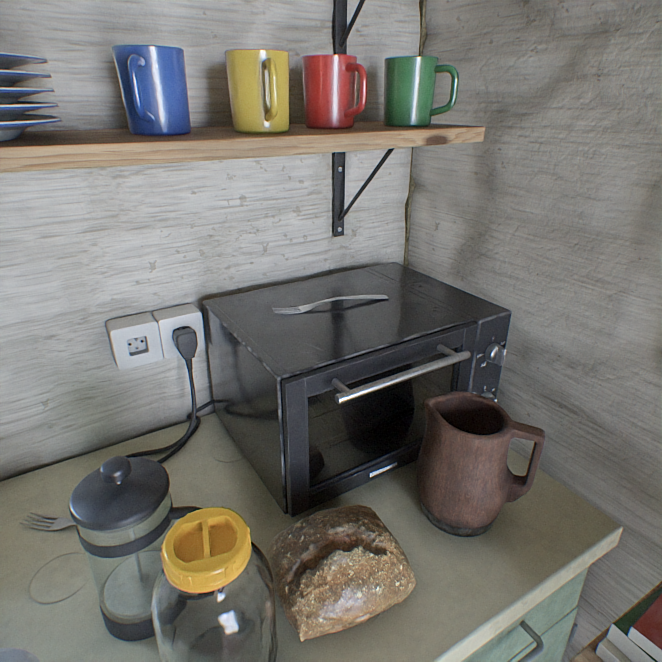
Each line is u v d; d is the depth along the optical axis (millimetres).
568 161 717
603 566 835
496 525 714
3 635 575
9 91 446
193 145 542
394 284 903
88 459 842
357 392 608
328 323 748
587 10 651
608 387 746
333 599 544
